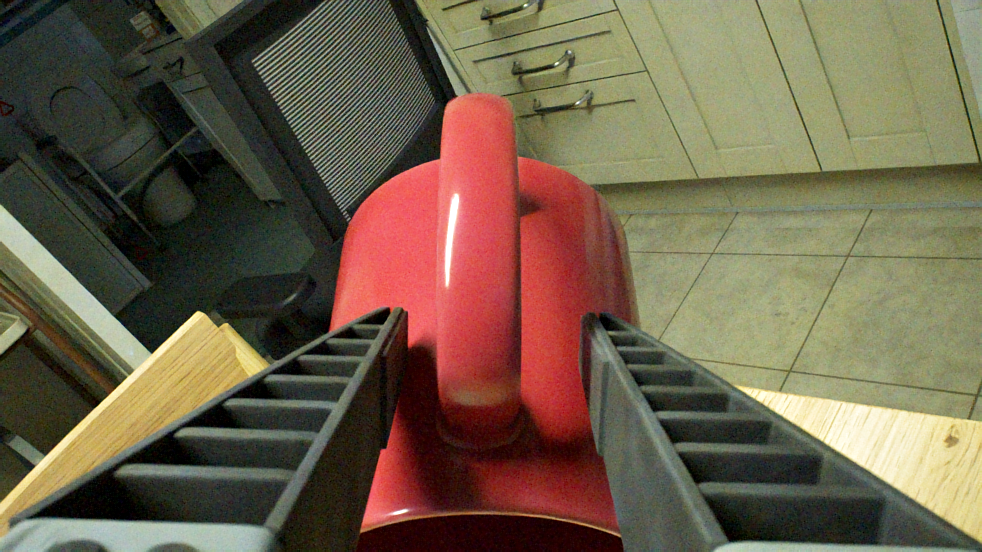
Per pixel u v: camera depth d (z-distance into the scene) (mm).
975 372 1333
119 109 4382
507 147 152
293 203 1308
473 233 141
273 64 1236
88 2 4283
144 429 740
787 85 1564
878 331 1493
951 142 1457
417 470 154
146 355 1510
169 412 752
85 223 3593
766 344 1607
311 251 3120
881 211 1717
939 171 1587
